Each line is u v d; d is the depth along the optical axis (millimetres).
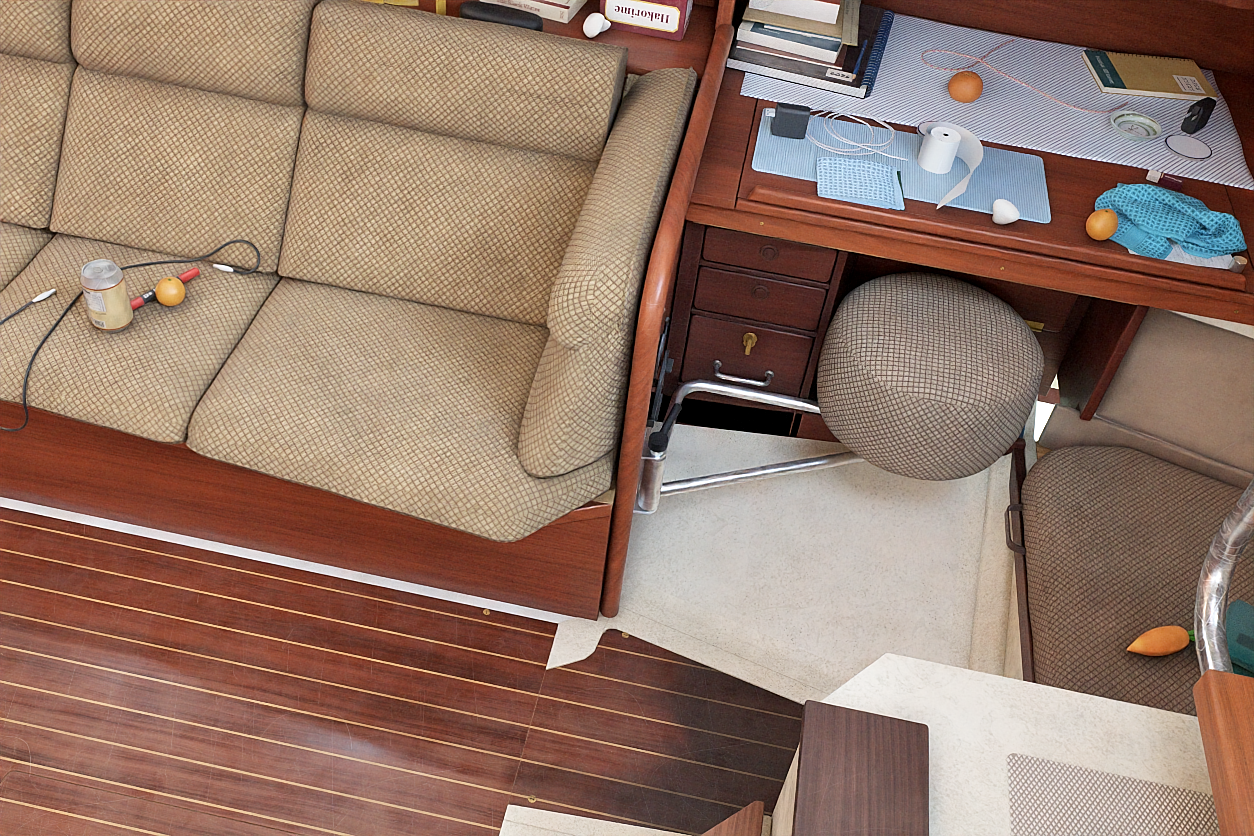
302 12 2062
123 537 2200
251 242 2124
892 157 2046
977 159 2002
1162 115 2263
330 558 2182
